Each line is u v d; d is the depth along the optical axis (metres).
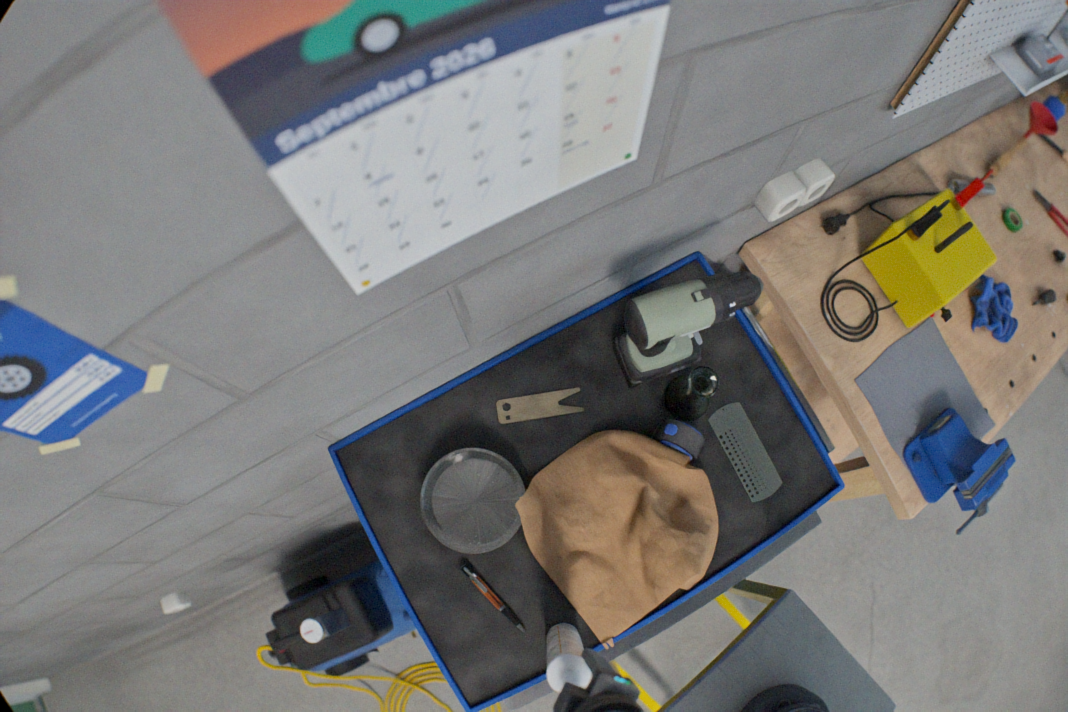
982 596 1.589
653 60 0.407
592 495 0.818
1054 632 1.508
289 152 0.310
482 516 0.801
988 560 1.629
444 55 0.307
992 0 0.496
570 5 0.315
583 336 0.891
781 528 0.799
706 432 0.845
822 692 0.813
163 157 0.253
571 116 0.429
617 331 0.893
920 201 1.065
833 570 1.658
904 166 1.092
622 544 0.794
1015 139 1.142
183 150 0.259
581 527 0.798
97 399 0.390
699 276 0.920
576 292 0.810
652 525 0.748
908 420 0.922
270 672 1.570
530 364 0.878
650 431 0.847
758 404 0.856
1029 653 1.495
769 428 0.845
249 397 0.559
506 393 0.866
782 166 0.769
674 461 0.775
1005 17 0.564
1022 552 1.626
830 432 1.552
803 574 1.659
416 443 0.844
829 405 1.576
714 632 1.615
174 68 0.211
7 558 0.507
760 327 0.961
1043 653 1.486
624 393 0.864
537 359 0.881
